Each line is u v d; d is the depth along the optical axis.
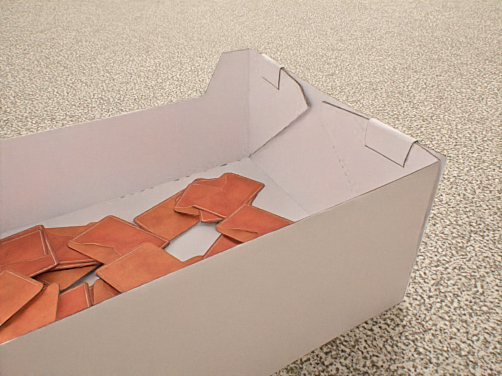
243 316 0.332
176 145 0.621
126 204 0.605
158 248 0.498
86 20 1.301
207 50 1.114
